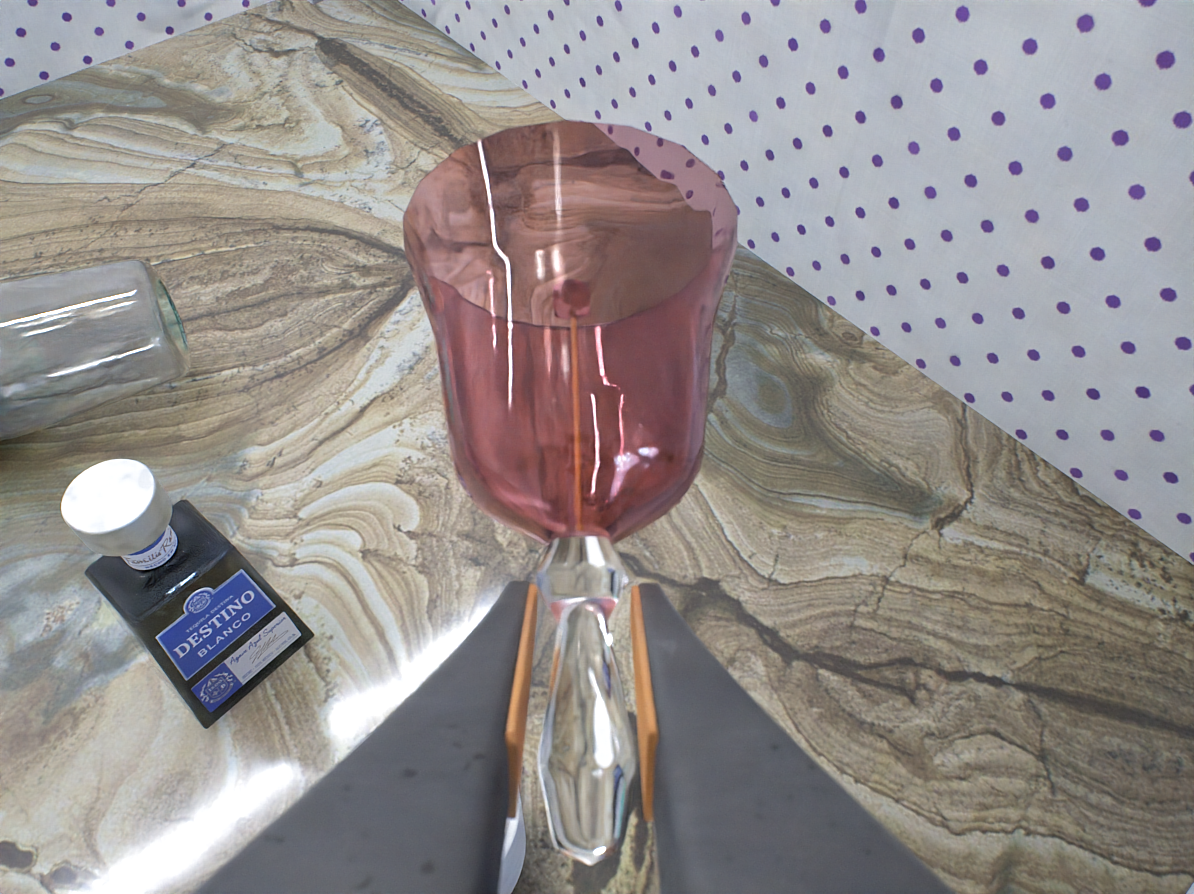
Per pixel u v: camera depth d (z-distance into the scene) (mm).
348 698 522
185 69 903
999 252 569
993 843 480
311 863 85
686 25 672
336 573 570
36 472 612
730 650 543
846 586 570
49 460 618
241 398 653
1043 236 539
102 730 509
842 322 708
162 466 617
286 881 82
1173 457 552
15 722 511
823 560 581
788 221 701
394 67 911
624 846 477
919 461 629
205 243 751
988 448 636
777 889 82
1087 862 476
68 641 540
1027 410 620
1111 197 495
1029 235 546
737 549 585
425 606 557
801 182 668
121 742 505
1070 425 599
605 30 747
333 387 661
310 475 614
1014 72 499
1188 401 525
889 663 540
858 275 674
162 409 646
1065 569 580
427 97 881
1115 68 457
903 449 635
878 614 559
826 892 82
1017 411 627
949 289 615
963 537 593
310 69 906
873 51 561
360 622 550
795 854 87
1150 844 481
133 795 488
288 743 506
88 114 855
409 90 887
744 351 688
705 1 645
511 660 124
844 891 82
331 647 540
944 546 588
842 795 96
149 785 492
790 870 85
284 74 900
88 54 895
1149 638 552
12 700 518
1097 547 590
